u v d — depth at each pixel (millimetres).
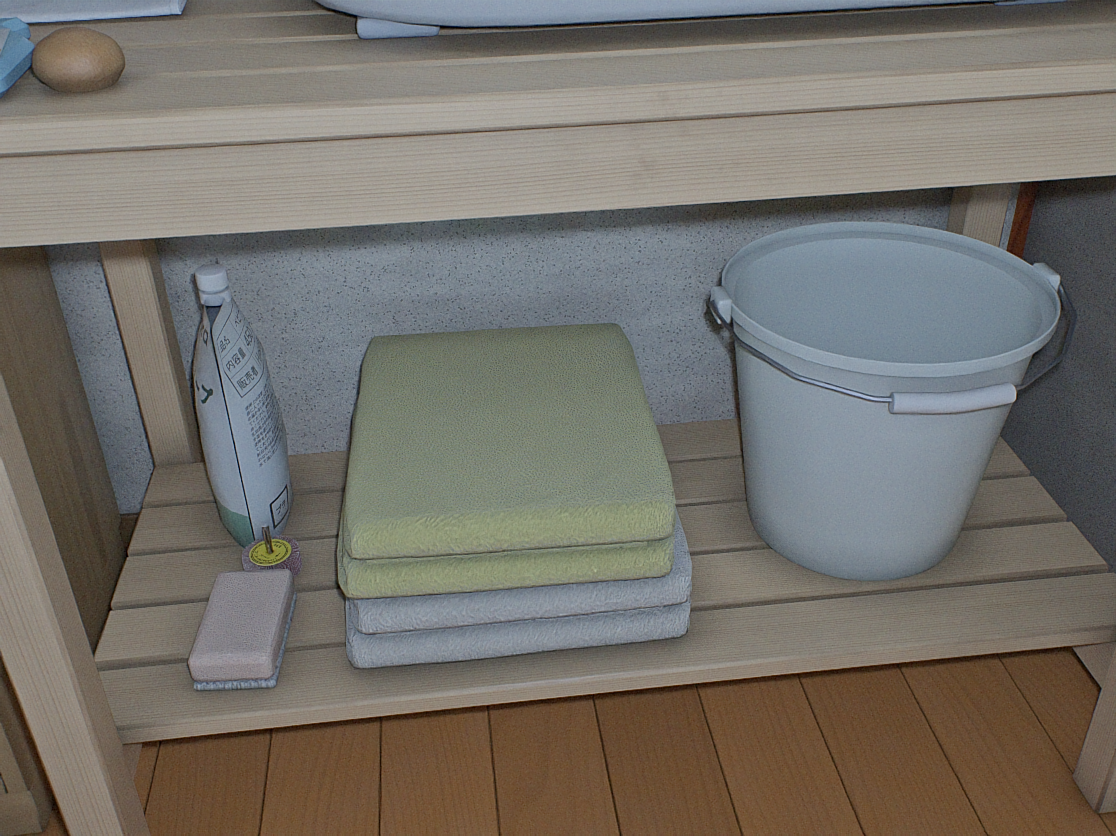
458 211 641
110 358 1188
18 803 980
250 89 606
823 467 930
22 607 739
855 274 1072
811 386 888
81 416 1174
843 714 1099
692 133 633
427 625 886
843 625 950
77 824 851
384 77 621
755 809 1008
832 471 928
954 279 1036
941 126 649
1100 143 666
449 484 884
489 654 909
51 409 1089
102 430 1232
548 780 1039
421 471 900
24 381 1026
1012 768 1042
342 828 999
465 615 884
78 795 835
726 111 611
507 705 1116
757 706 1109
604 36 686
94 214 617
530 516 851
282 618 930
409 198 633
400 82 612
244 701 891
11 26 674
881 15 714
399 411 977
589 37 684
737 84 605
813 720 1093
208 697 896
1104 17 695
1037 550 1028
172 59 658
